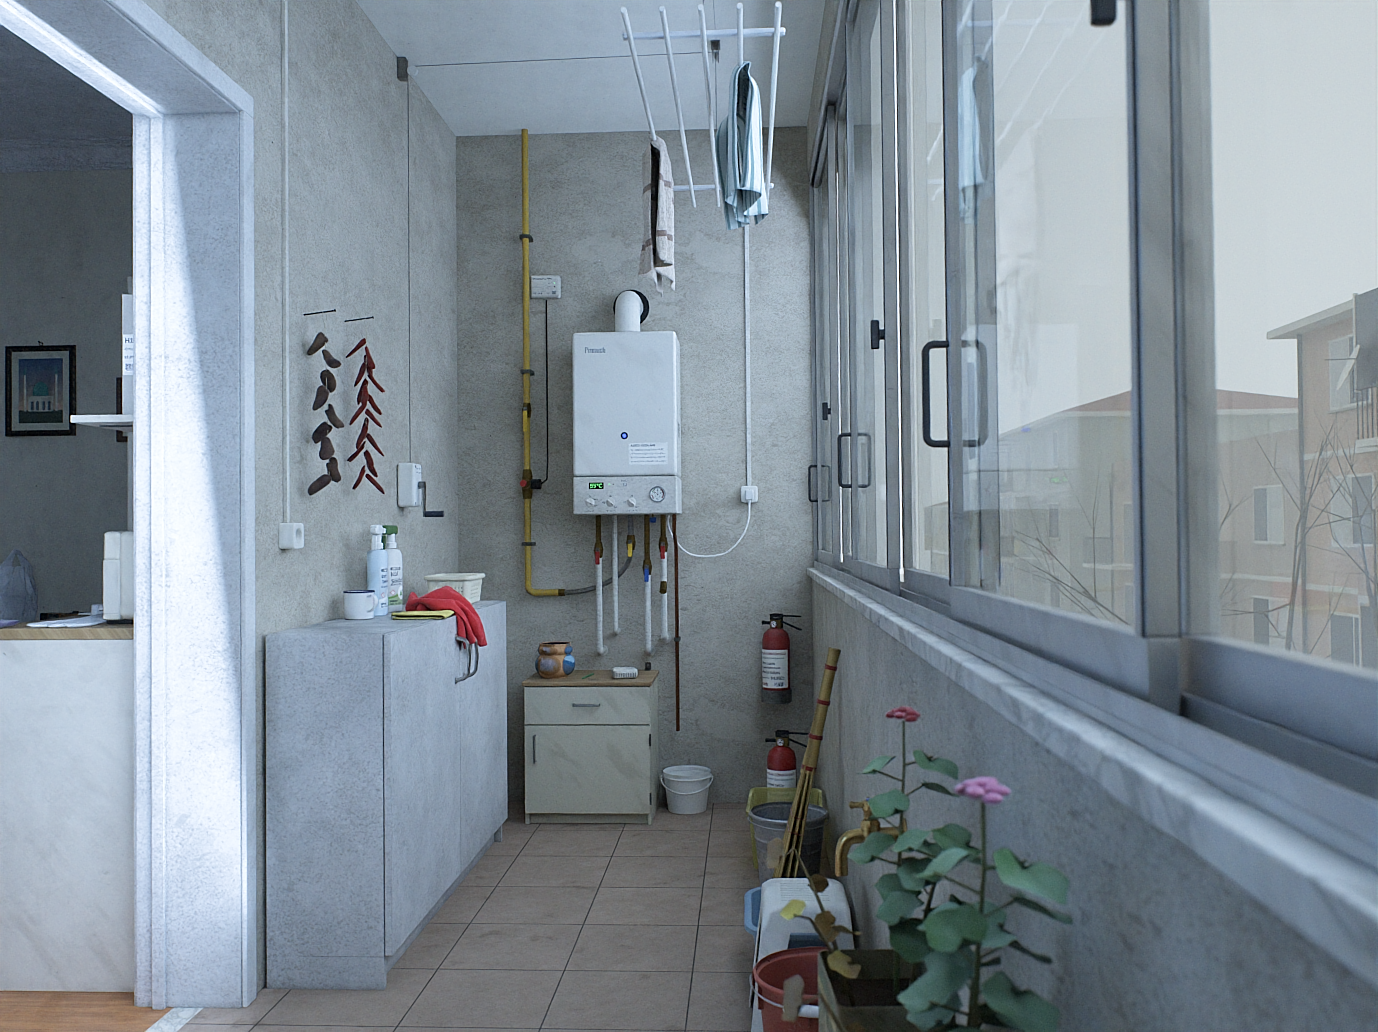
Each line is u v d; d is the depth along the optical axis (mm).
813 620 4464
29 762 2728
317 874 2718
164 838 2617
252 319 2681
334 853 2716
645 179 3301
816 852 3372
